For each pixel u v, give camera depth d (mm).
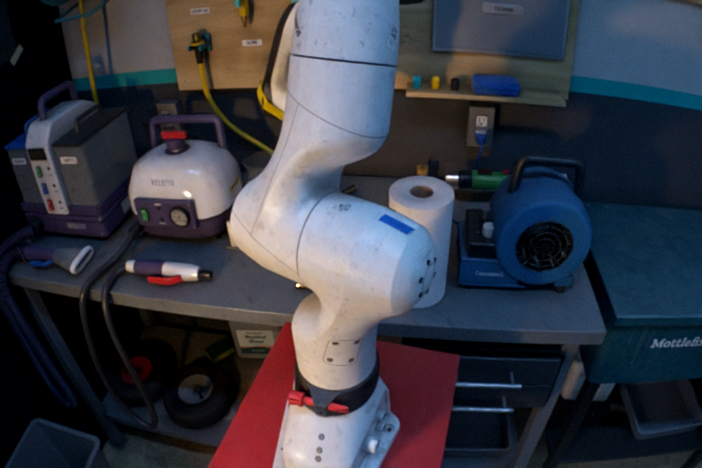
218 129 1138
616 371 1026
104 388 1606
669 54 1085
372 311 473
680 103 1153
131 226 1115
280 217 486
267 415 711
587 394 1112
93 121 1122
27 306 1206
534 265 926
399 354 814
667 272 1028
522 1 1063
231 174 1148
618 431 1365
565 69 1154
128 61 1311
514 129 1287
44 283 1026
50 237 1181
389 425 686
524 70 1175
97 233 1139
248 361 1718
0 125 1057
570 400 1499
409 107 1296
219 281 1029
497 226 912
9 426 1075
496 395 1040
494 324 905
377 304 459
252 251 521
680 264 1050
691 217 1227
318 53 410
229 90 1332
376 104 437
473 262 951
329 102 422
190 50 1195
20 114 1135
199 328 1932
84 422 1458
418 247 453
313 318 552
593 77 1168
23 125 1154
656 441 1303
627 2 1037
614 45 1108
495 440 1411
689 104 1148
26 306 1201
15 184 1144
